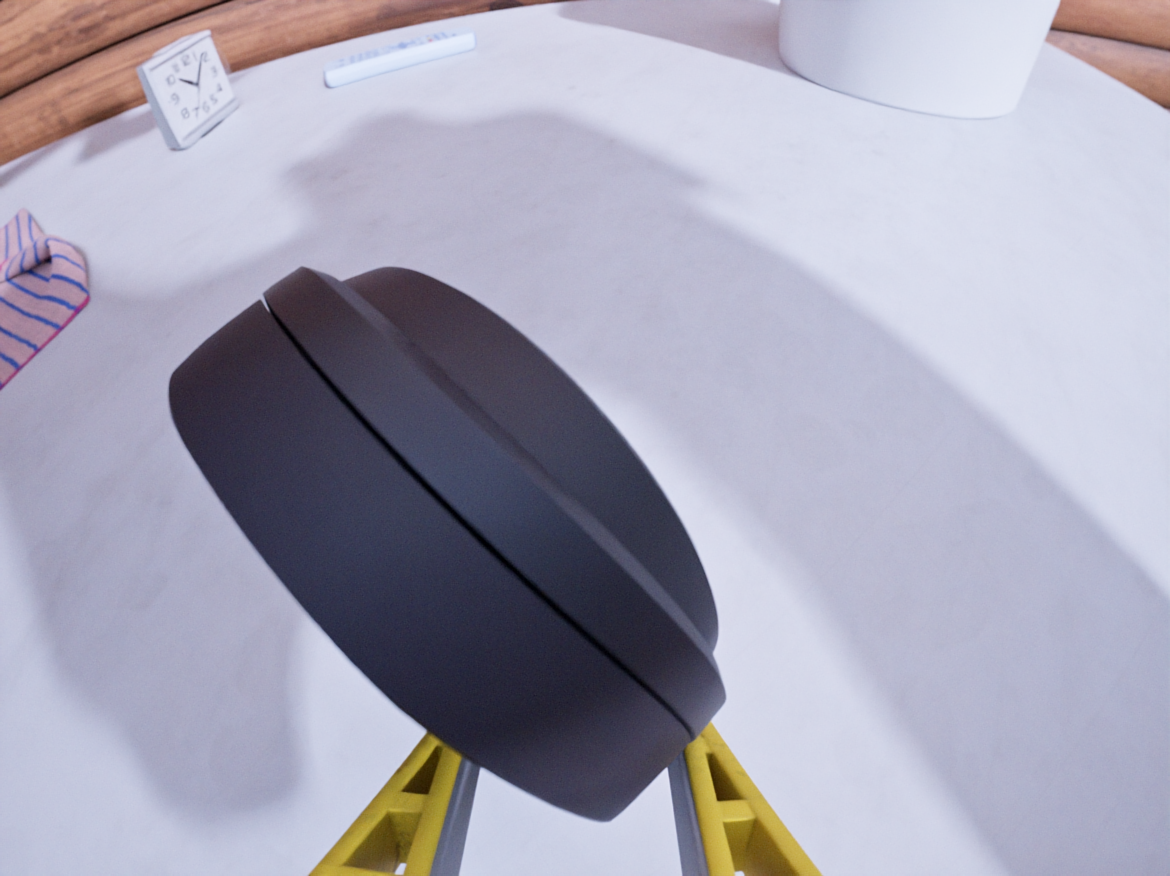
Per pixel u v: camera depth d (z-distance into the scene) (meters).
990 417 0.226
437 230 0.348
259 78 0.688
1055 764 0.141
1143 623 0.162
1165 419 0.215
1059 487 0.201
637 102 0.456
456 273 0.316
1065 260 0.294
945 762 0.148
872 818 0.142
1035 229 0.315
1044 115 0.442
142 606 0.203
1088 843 0.124
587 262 0.312
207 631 0.195
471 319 0.058
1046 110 0.451
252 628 0.196
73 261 0.375
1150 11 0.795
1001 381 0.238
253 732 0.171
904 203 0.335
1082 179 0.360
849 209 0.332
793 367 0.253
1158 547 0.178
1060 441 0.215
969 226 0.317
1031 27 0.353
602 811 0.055
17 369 0.318
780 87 0.469
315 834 0.151
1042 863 0.124
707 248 0.312
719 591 0.193
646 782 0.060
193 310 0.328
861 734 0.158
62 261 0.368
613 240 0.323
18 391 0.304
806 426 0.232
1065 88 0.501
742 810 0.067
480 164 0.401
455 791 0.071
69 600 0.206
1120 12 0.806
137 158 0.558
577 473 0.053
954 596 0.181
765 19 0.637
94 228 0.447
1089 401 0.226
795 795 0.150
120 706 0.177
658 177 0.367
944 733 0.154
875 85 0.430
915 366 0.248
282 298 0.057
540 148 0.409
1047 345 0.250
